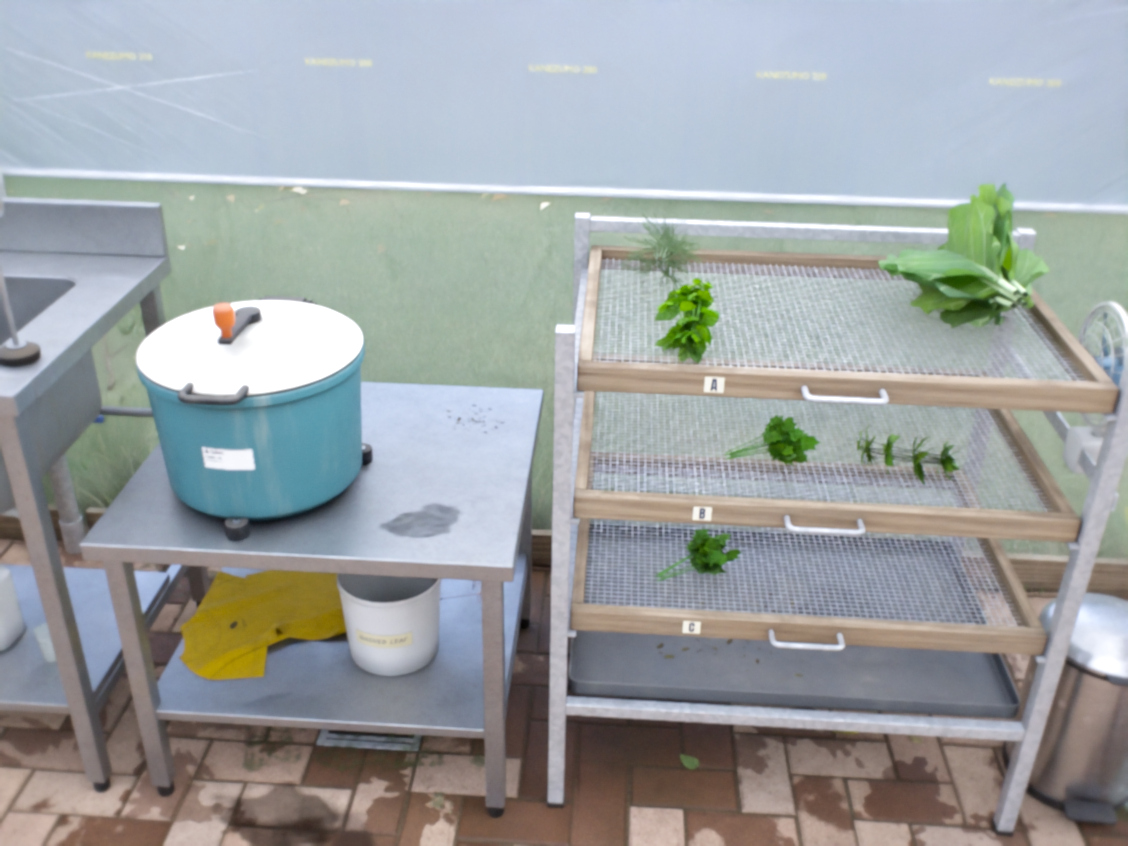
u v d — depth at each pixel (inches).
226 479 72.86
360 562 72.79
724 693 80.67
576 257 87.79
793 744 92.08
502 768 82.06
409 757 90.04
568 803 86.23
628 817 85.21
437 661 87.35
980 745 92.45
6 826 83.29
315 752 90.47
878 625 76.22
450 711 82.45
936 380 67.08
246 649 87.47
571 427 69.61
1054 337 74.57
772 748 91.68
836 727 80.18
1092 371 68.59
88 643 88.59
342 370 73.14
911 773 89.44
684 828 84.36
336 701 83.19
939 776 89.22
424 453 84.90
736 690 80.49
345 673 85.95
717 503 72.16
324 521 76.42
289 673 85.84
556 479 71.51
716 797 86.91
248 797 86.17
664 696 81.18
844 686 82.77
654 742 92.08
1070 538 71.64
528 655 101.50
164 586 96.15
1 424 70.51
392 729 81.33
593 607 77.47
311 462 74.10
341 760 89.72
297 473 73.82
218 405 69.49
